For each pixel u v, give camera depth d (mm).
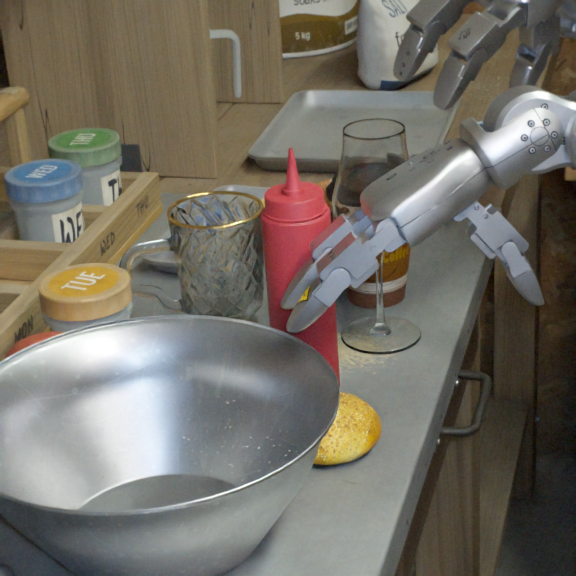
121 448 999
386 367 1136
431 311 1226
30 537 842
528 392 2357
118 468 996
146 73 1531
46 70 1561
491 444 2243
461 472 1582
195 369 1008
